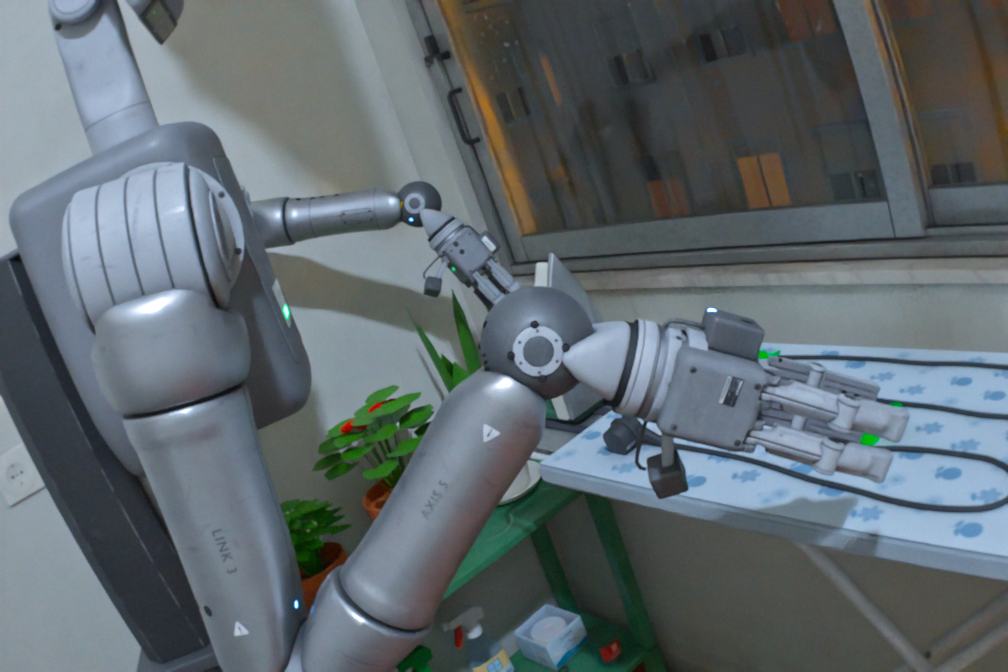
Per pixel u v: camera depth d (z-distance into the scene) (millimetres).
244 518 503
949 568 565
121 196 458
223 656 514
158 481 491
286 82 1411
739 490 760
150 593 703
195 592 513
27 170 1130
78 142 1183
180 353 466
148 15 608
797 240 1055
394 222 1224
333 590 521
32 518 1154
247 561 503
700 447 856
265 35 1378
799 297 1044
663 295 1240
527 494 1512
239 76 1354
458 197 1527
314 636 515
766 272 1058
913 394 797
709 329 493
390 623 510
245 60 1358
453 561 517
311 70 1440
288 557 535
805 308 1044
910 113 884
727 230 1141
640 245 1289
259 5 1365
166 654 719
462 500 499
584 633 1700
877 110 874
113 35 636
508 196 1495
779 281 1043
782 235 1071
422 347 1617
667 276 1202
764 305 1097
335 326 1498
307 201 1227
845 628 1245
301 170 1441
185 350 468
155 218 455
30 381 634
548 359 481
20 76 1101
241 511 502
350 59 1489
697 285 1160
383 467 1298
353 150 1504
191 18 1287
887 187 913
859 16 829
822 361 954
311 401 1473
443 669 1671
